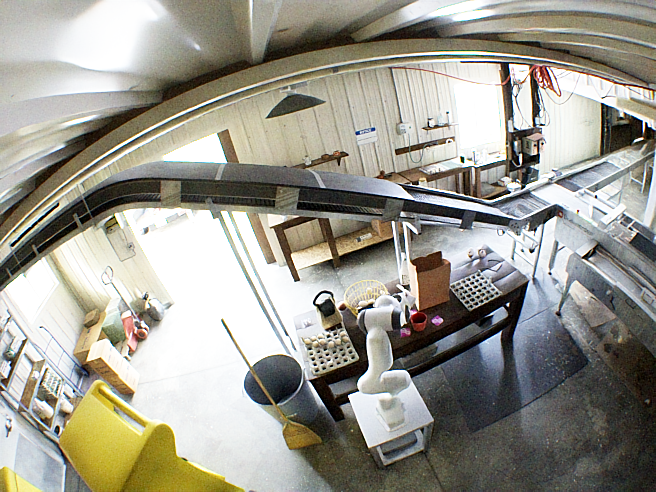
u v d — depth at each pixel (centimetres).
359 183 192.7
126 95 29.7
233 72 48.8
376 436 134.2
